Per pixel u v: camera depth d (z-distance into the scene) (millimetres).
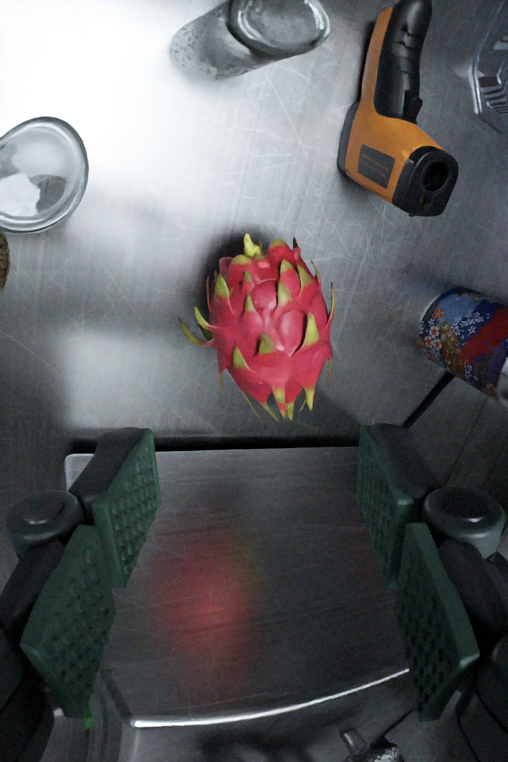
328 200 343
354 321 404
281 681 210
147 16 229
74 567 77
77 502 92
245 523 312
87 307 309
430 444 527
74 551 80
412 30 251
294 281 277
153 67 255
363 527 339
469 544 81
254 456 390
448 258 414
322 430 449
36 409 326
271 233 337
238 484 349
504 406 371
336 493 370
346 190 345
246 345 284
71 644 70
